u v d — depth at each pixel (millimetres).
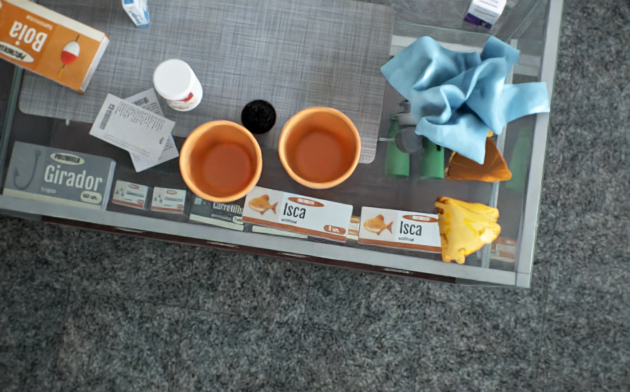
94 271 2179
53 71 1278
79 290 2173
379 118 1298
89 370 2149
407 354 2151
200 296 2170
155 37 1315
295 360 2150
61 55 1281
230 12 1319
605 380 2141
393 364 2148
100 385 2144
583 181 2202
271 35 1314
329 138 1285
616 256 2178
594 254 2179
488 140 1258
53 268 2180
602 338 2153
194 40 1314
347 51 1311
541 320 2159
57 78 1276
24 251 2186
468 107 1297
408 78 1287
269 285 2173
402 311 2164
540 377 2142
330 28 1315
